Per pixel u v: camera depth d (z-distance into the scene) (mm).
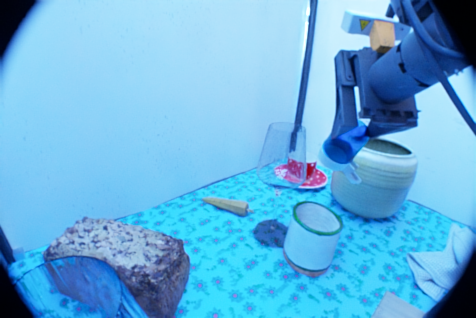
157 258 254
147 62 404
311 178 657
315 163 606
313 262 340
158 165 490
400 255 392
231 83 555
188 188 573
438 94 469
